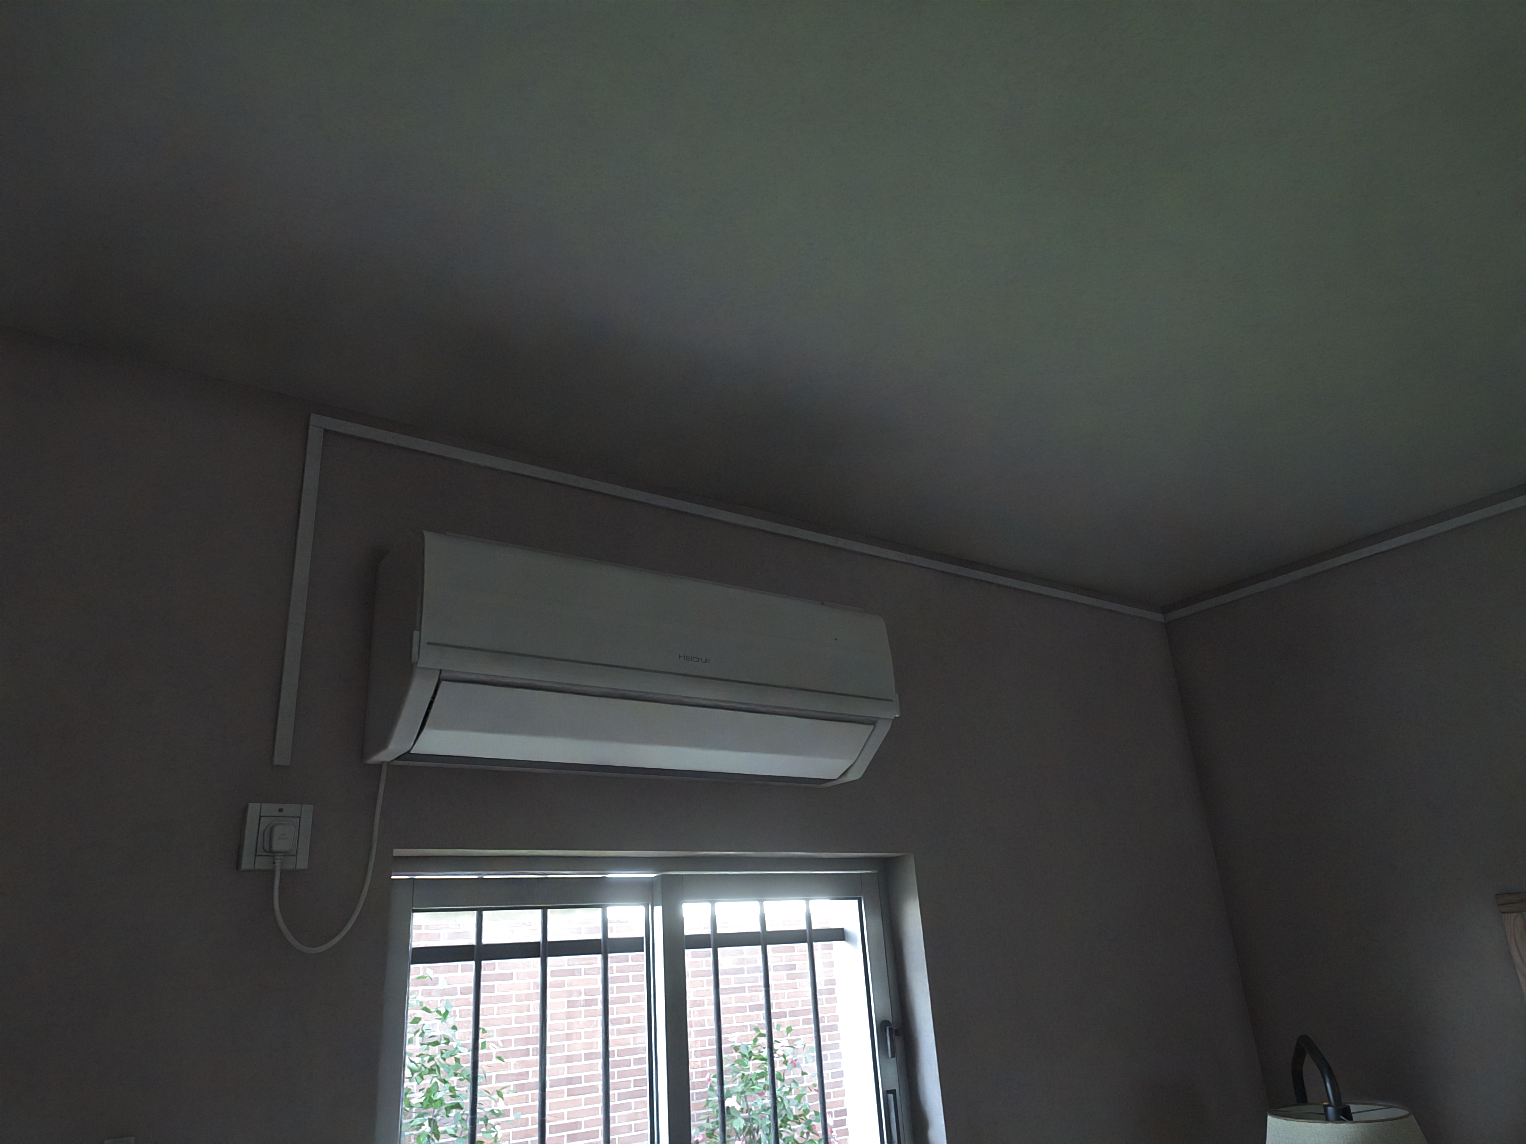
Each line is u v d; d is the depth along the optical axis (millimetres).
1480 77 1061
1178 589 2564
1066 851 2150
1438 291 1418
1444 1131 2000
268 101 992
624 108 1027
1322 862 2263
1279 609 2435
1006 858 2037
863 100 1037
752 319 1377
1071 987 2024
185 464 1362
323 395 1484
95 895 1151
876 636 1735
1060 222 1232
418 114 1018
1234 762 2461
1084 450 1807
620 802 1576
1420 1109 2038
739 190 1146
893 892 1919
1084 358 1522
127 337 1326
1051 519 2090
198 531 1344
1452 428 1818
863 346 1455
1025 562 2315
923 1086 1784
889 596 2088
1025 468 1860
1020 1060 1883
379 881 1333
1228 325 1464
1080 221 1233
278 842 1226
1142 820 2340
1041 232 1247
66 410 1298
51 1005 1097
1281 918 2313
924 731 2018
